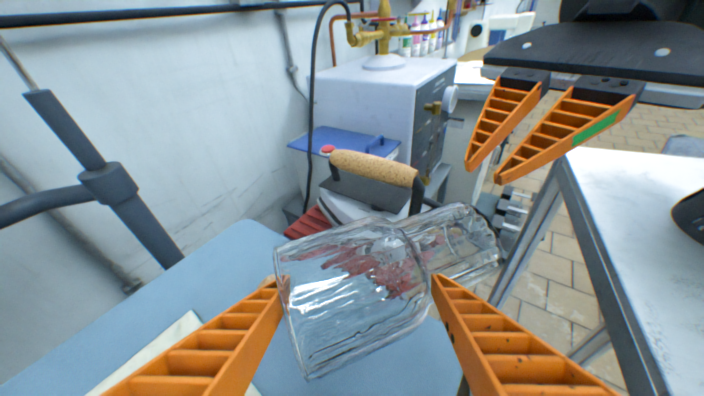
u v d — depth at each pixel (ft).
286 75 2.712
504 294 2.651
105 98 1.620
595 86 0.513
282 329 0.970
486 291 4.216
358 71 2.694
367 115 2.521
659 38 0.493
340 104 2.640
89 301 1.871
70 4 1.395
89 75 1.533
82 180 1.072
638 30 0.523
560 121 0.536
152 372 0.257
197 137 2.153
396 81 2.221
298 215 3.030
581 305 3.912
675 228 1.093
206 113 2.155
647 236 1.070
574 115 0.505
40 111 0.931
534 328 3.697
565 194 1.539
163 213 2.111
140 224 1.278
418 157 2.746
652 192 1.289
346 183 1.372
